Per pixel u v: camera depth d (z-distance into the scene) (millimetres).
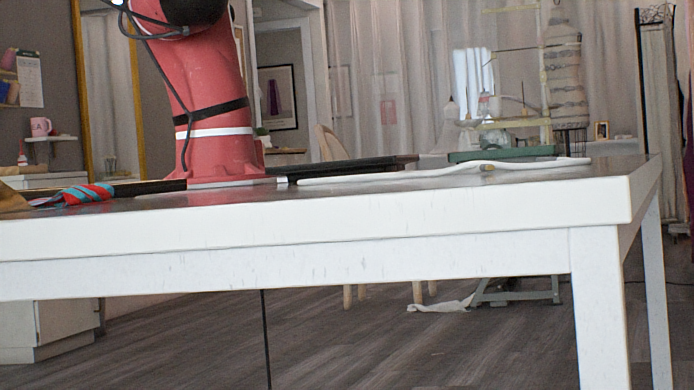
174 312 6420
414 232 781
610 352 758
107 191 1275
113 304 6399
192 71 2030
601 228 756
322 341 4911
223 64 2044
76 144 6159
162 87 7258
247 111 2065
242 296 6969
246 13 8822
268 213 809
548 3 10252
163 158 7197
